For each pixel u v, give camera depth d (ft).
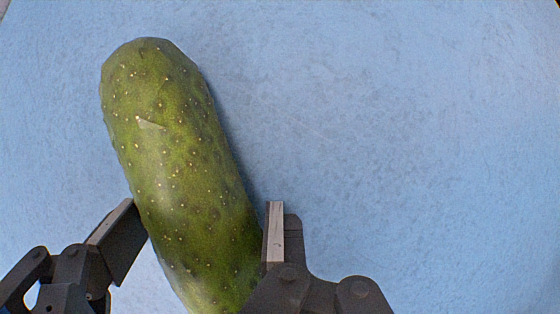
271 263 0.246
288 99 0.418
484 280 0.438
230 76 0.417
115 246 0.285
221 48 0.413
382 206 0.428
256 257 0.335
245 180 0.430
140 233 0.355
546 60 0.384
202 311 0.297
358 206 0.429
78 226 0.448
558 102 0.392
